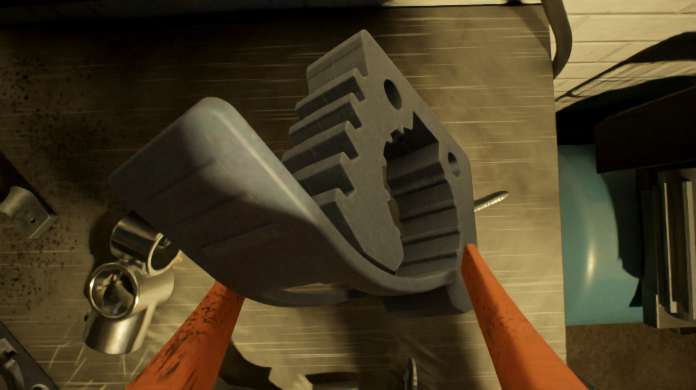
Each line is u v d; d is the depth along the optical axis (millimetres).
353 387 365
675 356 1222
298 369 380
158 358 91
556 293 381
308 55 391
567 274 699
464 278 139
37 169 388
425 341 380
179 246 105
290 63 390
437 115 388
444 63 390
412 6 400
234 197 81
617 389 1219
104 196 387
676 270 541
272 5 388
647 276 631
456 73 389
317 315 382
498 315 105
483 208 384
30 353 382
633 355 1223
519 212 384
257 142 71
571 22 443
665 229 550
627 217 671
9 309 384
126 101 390
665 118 494
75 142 389
